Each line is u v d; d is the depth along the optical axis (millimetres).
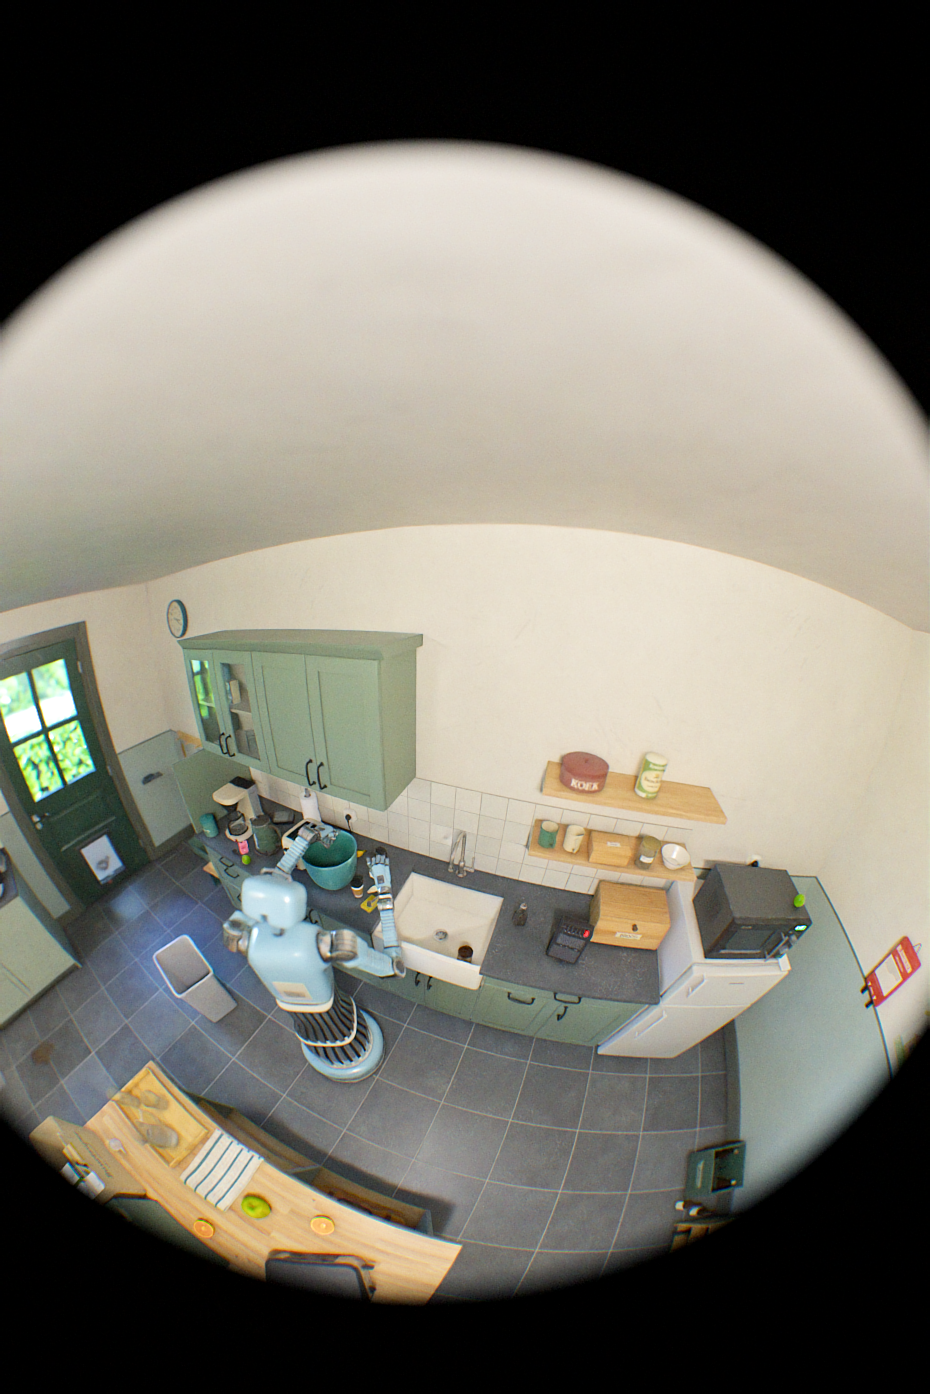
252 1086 1023
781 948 680
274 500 752
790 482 248
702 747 1123
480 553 1226
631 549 1001
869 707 666
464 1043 1451
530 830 1575
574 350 183
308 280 98
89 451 225
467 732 1527
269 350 181
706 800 1068
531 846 1355
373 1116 987
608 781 1244
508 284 110
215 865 2012
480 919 1701
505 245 68
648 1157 505
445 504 909
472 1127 931
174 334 109
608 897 1329
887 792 577
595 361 192
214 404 252
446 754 1611
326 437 422
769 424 161
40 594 1072
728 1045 956
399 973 1060
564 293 108
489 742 1502
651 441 329
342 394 296
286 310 129
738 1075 697
